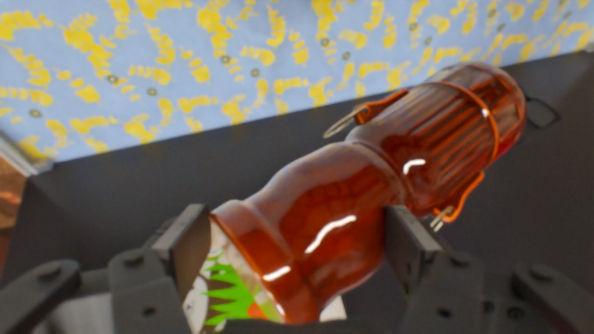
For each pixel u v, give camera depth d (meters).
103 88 0.439
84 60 0.401
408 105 0.164
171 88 0.472
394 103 0.177
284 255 0.107
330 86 0.569
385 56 0.553
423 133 0.146
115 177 0.493
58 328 0.076
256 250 0.105
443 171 0.145
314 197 0.121
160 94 0.474
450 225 0.447
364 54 0.535
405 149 0.142
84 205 0.463
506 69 0.670
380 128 0.151
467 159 0.155
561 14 0.608
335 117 0.578
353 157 0.135
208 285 0.384
